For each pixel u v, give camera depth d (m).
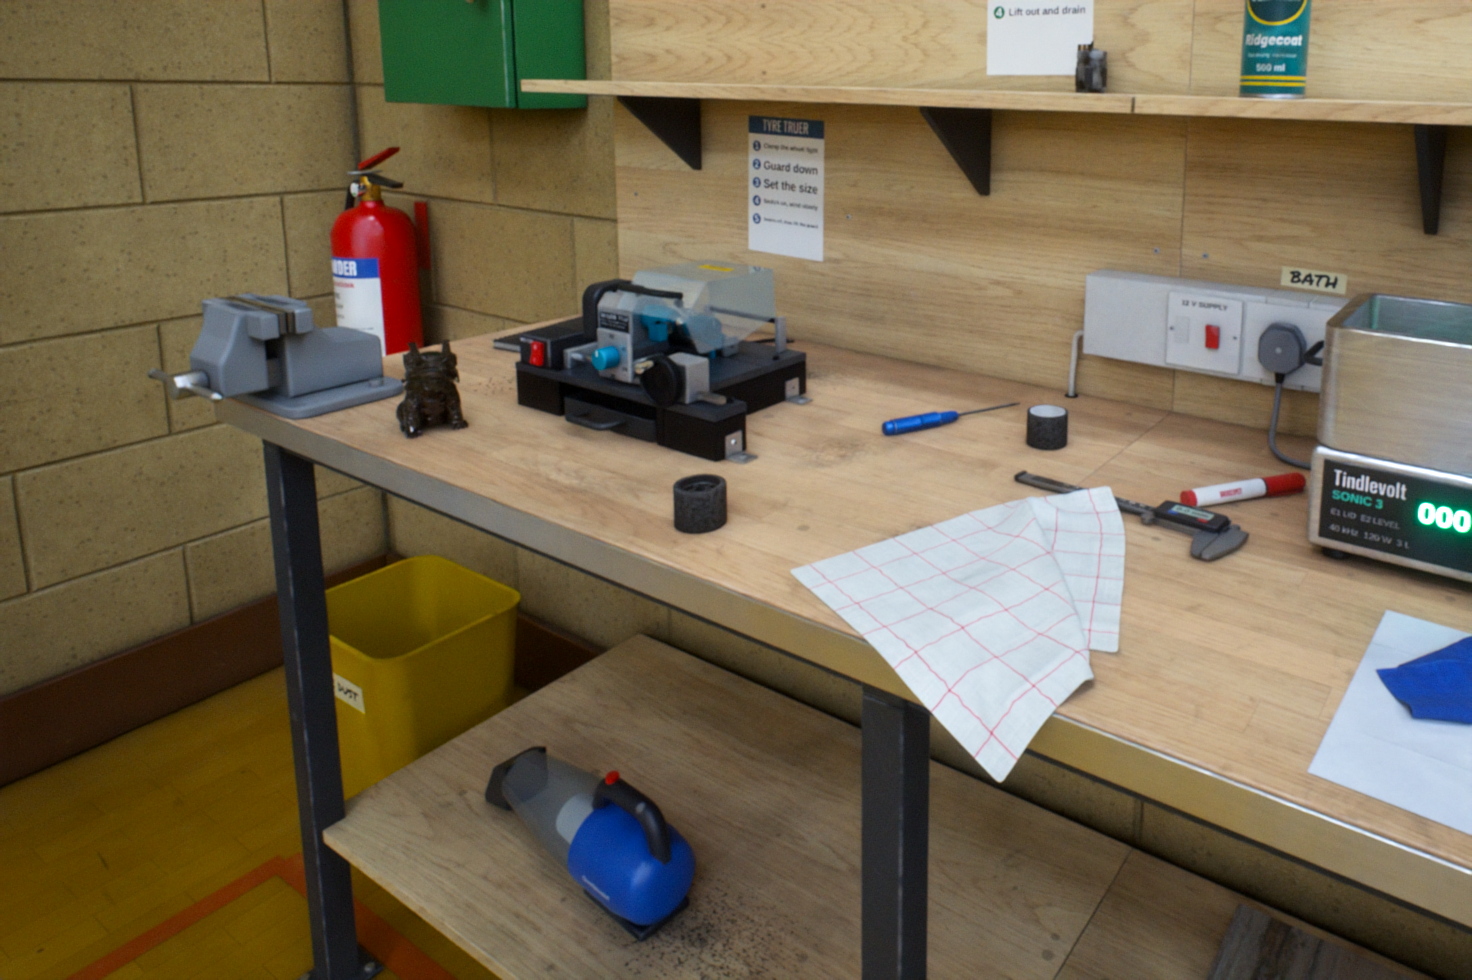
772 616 0.750
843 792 1.403
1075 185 1.242
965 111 1.234
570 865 1.193
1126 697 0.644
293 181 2.028
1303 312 1.065
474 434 1.087
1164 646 0.704
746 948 1.148
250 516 2.020
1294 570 0.820
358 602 1.743
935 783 1.425
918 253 1.378
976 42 1.289
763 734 1.524
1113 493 0.967
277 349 1.150
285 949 1.412
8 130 1.652
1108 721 0.620
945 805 1.382
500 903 1.203
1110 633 0.716
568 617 1.949
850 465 1.023
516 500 0.922
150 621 1.891
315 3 2.030
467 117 1.912
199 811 1.670
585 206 1.765
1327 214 1.089
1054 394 1.272
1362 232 1.073
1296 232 1.109
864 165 1.407
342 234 1.881
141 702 1.874
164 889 1.510
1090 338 1.202
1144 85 1.179
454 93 1.667
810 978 1.112
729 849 1.295
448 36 1.656
